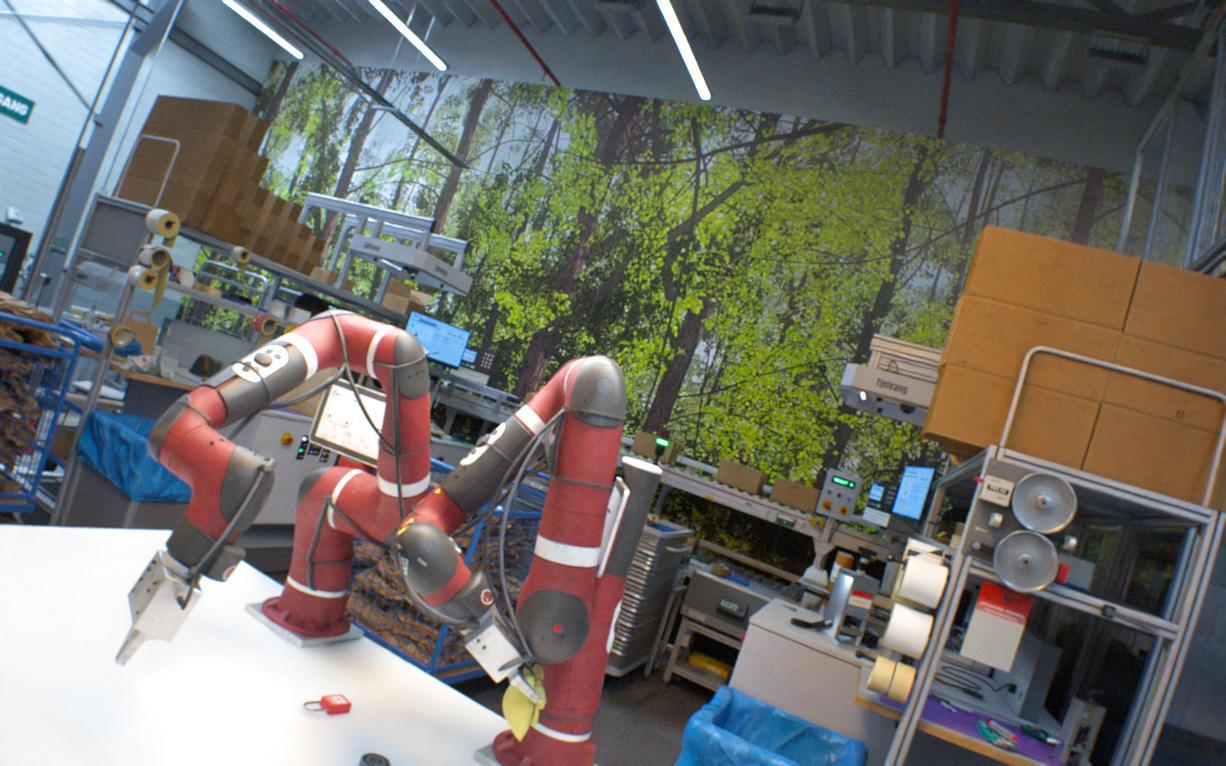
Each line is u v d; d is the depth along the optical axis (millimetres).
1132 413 1851
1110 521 2507
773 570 5288
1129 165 4915
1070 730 1841
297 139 8090
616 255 6325
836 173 5726
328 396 1676
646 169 6363
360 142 7704
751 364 5716
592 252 6419
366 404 1653
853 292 5520
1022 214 5151
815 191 5765
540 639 1134
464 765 1276
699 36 6400
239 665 1344
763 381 5658
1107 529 4608
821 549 4687
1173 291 1811
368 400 1653
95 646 1198
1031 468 1858
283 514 3913
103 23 6620
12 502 3037
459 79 7343
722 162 6106
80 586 1397
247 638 1471
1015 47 4870
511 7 6913
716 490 5055
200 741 1054
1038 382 1953
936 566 1904
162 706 1105
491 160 7007
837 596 2593
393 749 1247
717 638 4475
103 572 1507
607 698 4084
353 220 5246
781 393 5590
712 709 2202
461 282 4758
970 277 2061
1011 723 2154
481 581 1147
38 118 6356
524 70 7054
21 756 844
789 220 5804
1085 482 1802
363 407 1314
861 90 5764
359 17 7967
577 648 1163
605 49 6746
